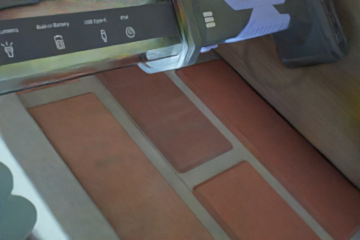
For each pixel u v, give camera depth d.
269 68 0.414
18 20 0.180
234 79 0.452
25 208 0.132
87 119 0.336
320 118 0.391
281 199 0.355
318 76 0.382
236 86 0.444
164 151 0.345
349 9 0.349
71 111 0.335
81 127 0.328
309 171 0.393
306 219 0.354
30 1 0.179
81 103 0.345
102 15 0.208
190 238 0.295
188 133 0.368
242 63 0.434
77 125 0.328
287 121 0.442
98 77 0.379
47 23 0.188
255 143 0.391
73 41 0.196
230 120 0.401
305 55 0.357
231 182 0.347
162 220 0.297
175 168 0.338
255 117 0.419
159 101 0.383
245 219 0.326
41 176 0.272
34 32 0.184
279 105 0.417
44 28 0.187
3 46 0.174
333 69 0.371
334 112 0.380
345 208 0.376
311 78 0.387
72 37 0.196
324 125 0.390
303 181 0.380
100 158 0.314
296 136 0.423
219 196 0.332
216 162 0.361
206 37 0.255
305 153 0.409
